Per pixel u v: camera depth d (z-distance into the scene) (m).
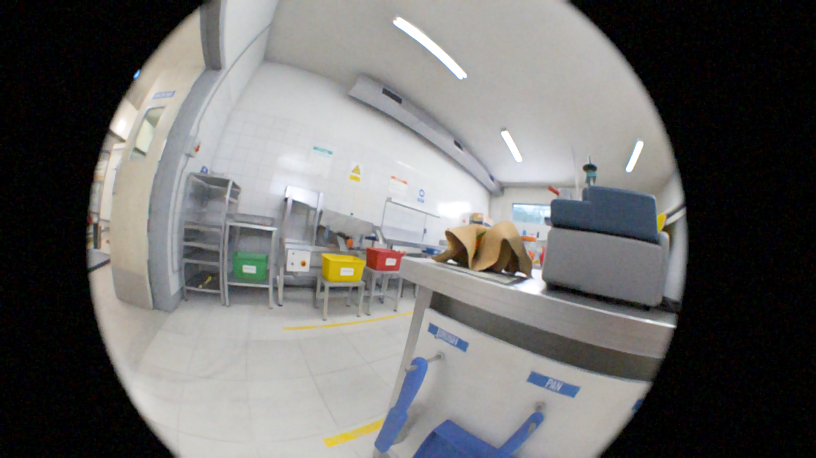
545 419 0.090
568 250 0.168
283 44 1.078
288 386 0.673
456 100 2.123
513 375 0.158
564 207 0.175
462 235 0.313
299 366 0.863
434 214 3.081
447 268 0.284
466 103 2.122
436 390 0.249
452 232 0.309
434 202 3.640
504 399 0.154
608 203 0.111
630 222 0.078
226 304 1.169
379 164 2.738
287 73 1.560
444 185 3.786
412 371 0.222
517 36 0.616
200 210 1.186
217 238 1.490
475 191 4.724
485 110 2.129
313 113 1.972
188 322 0.698
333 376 0.863
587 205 0.143
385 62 1.602
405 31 1.041
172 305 0.679
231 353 0.706
